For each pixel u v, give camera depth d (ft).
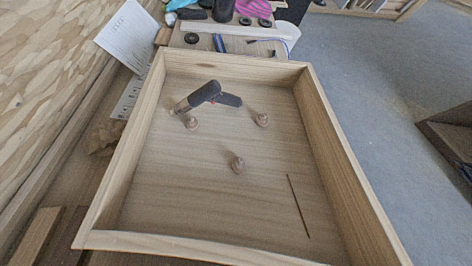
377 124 4.865
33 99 1.269
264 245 1.109
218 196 1.241
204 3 3.077
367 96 5.490
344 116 4.945
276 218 1.190
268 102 1.794
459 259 3.334
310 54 6.688
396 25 8.582
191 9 2.807
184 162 1.368
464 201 3.910
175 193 1.237
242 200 1.236
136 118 1.214
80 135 1.647
